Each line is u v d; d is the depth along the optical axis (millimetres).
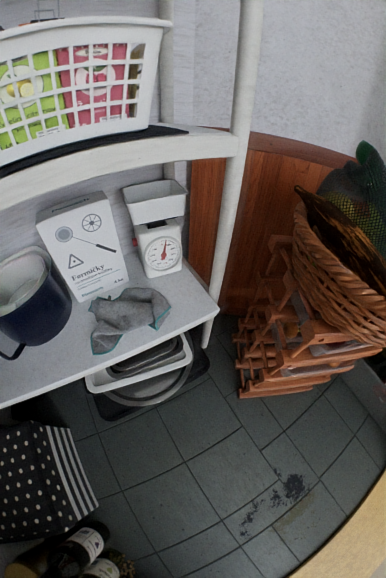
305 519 281
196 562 228
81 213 285
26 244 353
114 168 158
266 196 434
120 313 370
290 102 287
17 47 56
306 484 351
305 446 427
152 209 339
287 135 342
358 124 275
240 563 219
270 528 281
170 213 361
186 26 192
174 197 336
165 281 452
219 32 201
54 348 330
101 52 94
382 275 138
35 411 471
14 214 299
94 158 142
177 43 215
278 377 368
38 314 286
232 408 522
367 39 129
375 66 165
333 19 126
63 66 87
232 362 621
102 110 139
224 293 672
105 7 124
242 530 286
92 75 105
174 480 386
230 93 297
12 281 342
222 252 331
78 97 118
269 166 385
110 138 149
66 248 308
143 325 366
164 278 458
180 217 532
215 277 380
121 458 418
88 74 105
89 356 326
